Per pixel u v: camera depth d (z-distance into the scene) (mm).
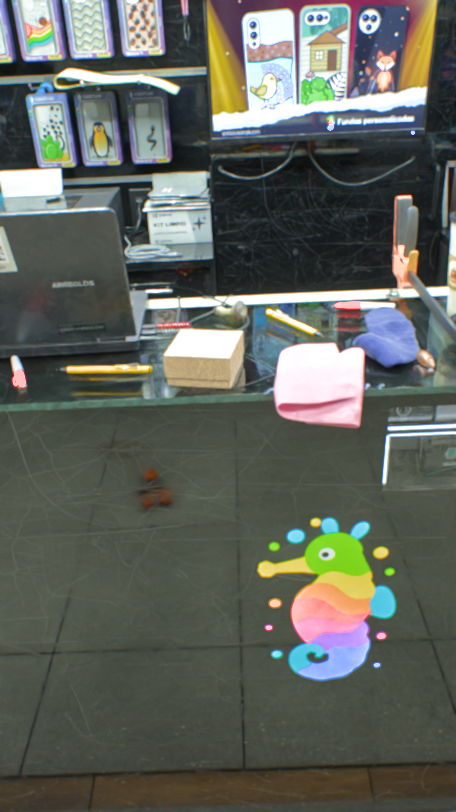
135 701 1171
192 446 908
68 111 1906
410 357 911
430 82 1729
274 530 982
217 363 854
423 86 1662
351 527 980
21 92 1923
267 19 1576
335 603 1056
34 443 904
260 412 882
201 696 1166
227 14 1569
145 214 2063
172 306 1149
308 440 905
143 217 2061
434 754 1253
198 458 918
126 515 966
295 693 1164
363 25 1585
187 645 1102
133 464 922
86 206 1760
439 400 875
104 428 893
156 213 1896
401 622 1079
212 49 1610
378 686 1156
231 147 1804
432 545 998
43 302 921
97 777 1282
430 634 1093
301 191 1863
